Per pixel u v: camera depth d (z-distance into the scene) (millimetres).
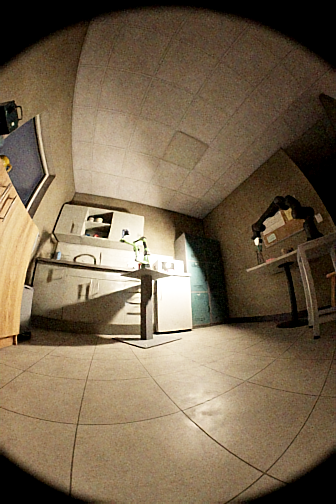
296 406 153
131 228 2451
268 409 194
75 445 94
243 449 96
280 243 1745
